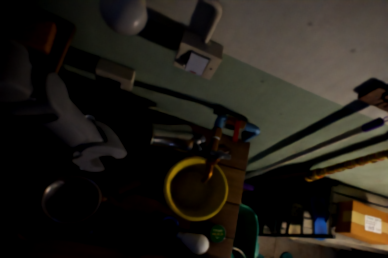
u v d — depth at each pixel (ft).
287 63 1.976
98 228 2.558
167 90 2.578
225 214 3.101
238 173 3.280
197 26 1.776
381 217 4.237
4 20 1.689
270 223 6.144
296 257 6.520
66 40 1.894
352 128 2.739
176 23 1.781
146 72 2.353
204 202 3.014
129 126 2.866
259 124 2.956
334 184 4.373
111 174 2.698
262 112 2.699
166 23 1.795
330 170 3.565
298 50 1.841
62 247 2.421
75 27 1.975
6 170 2.157
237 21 1.689
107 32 1.966
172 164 2.968
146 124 2.674
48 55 1.816
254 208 6.330
